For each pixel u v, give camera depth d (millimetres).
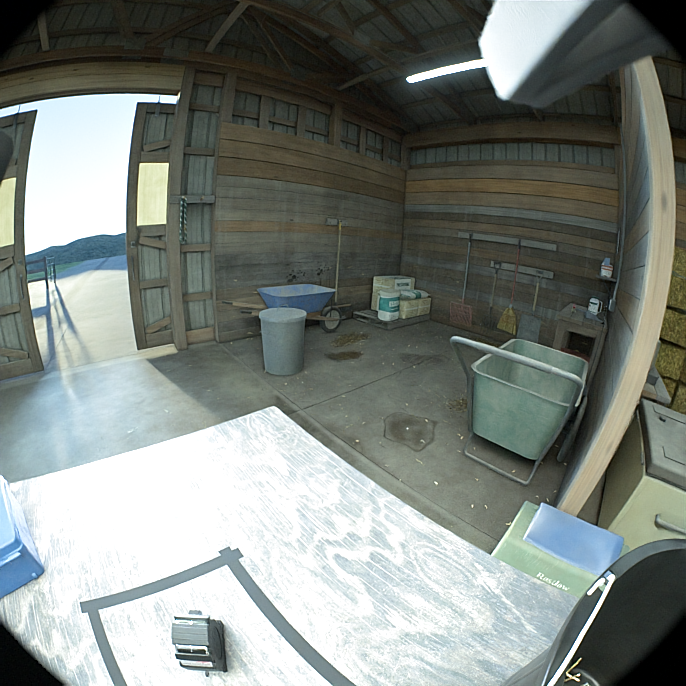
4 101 865
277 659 226
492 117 3623
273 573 367
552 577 642
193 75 2283
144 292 3082
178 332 3249
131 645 179
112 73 1657
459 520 1305
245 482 559
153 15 1601
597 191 2676
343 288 4785
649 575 110
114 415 1914
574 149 2853
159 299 3221
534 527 793
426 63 2990
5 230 1625
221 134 2799
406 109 4312
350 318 5082
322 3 2170
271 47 2811
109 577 273
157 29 1745
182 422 1994
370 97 4049
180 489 508
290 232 3861
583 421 1793
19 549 180
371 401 2510
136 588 275
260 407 2313
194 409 2180
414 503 1443
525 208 3576
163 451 607
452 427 2150
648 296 586
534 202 3445
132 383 2436
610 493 1036
